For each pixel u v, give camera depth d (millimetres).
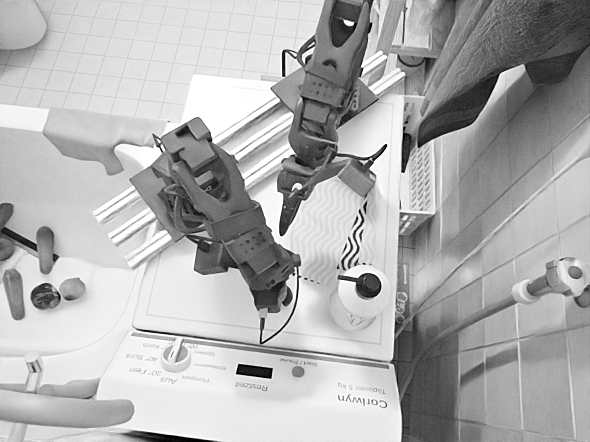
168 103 1859
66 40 1968
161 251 719
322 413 583
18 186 1496
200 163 475
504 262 898
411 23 1459
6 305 1444
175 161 490
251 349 663
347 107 690
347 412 584
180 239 703
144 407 585
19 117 1182
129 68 1919
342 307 618
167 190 581
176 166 473
